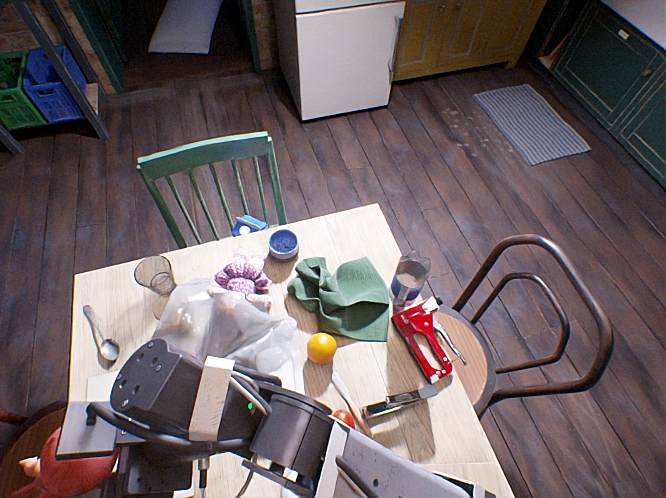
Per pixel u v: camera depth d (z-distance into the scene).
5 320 1.707
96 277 0.994
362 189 2.165
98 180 2.150
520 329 1.747
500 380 1.624
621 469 1.460
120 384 0.301
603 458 1.478
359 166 2.257
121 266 1.013
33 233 1.953
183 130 2.381
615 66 2.201
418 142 2.378
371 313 0.959
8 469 1.020
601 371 0.843
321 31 1.950
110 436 0.323
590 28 2.291
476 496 0.362
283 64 2.545
